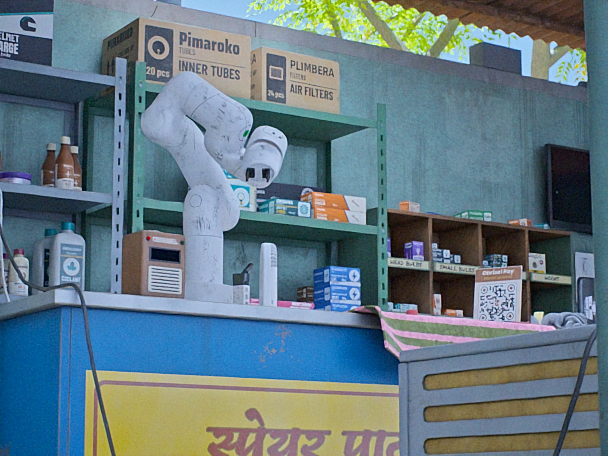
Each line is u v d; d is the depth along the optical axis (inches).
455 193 223.06
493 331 117.41
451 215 221.98
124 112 177.58
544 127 235.32
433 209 220.24
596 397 75.90
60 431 97.23
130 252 105.10
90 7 193.50
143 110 179.06
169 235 105.53
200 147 125.18
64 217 186.51
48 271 177.77
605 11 51.36
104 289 188.57
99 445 98.59
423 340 113.00
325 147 210.49
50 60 176.14
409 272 208.46
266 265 112.37
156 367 101.85
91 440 98.33
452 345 85.50
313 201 193.48
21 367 103.22
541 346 79.48
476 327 116.55
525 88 234.30
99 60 193.08
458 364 85.09
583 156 234.85
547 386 78.78
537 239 225.38
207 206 118.49
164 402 101.75
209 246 118.08
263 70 192.08
